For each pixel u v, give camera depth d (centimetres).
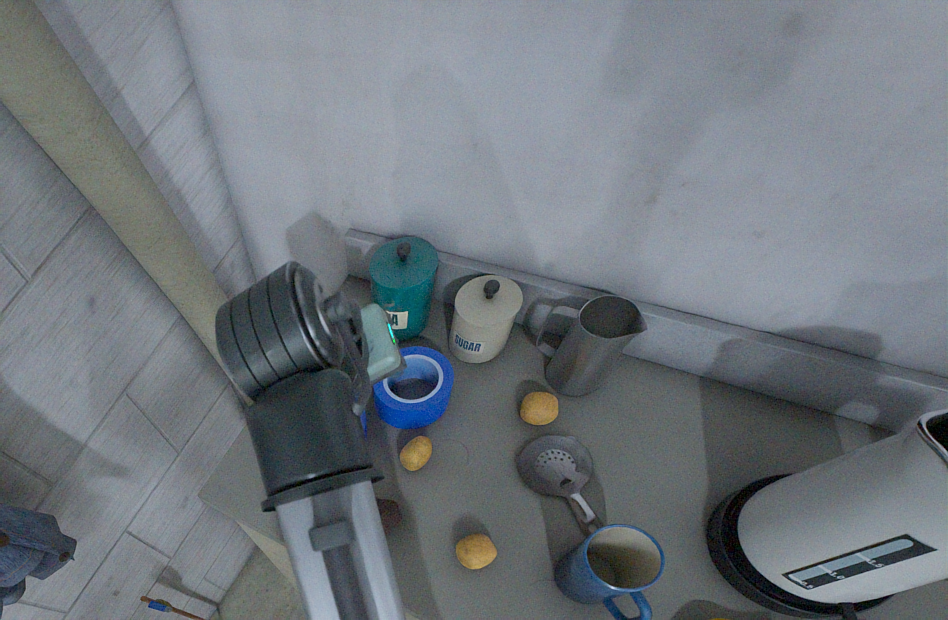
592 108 43.9
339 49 50.7
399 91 51.2
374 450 65.7
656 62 39.2
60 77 43.1
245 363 25.1
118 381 76.6
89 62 51.7
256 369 25.2
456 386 66.1
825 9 32.7
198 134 67.4
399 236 67.3
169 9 56.1
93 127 47.5
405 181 59.7
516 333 66.7
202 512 120.2
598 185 49.0
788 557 45.0
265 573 160.0
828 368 50.7
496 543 58.3
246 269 90.0
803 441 54.5
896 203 38.9
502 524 58.8
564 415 61.5
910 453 34.9
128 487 91.2
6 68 40.6
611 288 57.6
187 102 63.6
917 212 38.7
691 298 53.7
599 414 60.6
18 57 40.2
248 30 53.9
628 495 56.7
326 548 20.5
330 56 51.8
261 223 79.6
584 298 58.5
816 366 51.1
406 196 61.4
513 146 50.0
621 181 47.6
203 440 105.2
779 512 45.3
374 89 52.3
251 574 160.9
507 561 57.3
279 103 59.5
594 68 41.5
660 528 54.8
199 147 68.5
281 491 25.3
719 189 44.1
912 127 35.1
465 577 57.8
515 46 43.0
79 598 94.8
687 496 55.3
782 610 48.9
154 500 100.4
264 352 24.5
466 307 60.2
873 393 50.5
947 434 38.7
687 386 59.3
